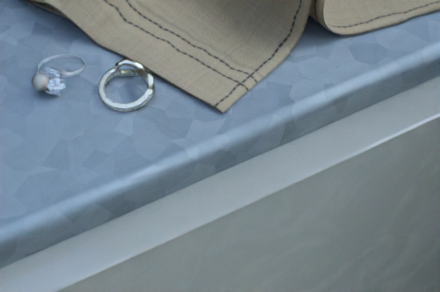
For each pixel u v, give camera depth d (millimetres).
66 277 396
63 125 425
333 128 450
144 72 435
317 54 457
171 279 430
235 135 426
